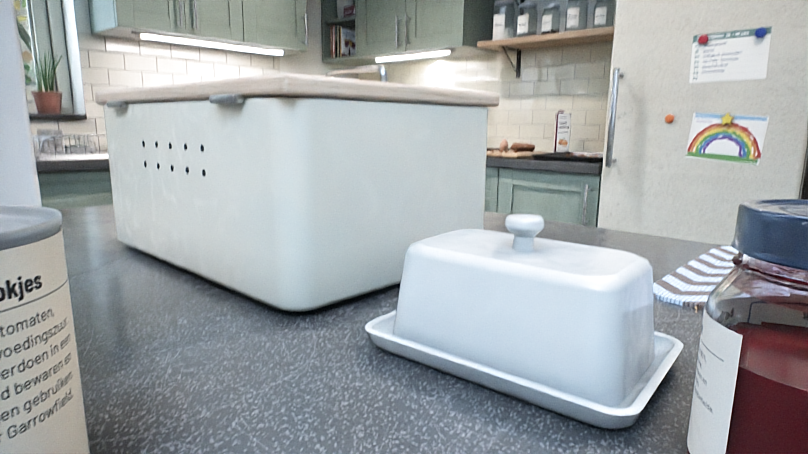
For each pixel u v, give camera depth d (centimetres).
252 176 37.9
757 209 18.0
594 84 255.1
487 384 27.8
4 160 22.7
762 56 155.3
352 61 338.0
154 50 263.6
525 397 26.4
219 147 40.6
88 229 68.7
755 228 18.0
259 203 37.8
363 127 39.2
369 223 41.1
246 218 39.3
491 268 28.4
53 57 248.6
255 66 306.1
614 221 192.3
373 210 41.2
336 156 37.6
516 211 227.7
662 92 175.2
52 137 207.9
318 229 37.4
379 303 41.6
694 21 166.0
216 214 42.4
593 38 239.5
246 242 39.8
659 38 173.6
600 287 25.1
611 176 190.7
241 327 36.4
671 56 171.9
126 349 32.7
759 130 158.3
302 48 290.6
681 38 169.2
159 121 47.3
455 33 267.5
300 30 288.0
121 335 34.8
